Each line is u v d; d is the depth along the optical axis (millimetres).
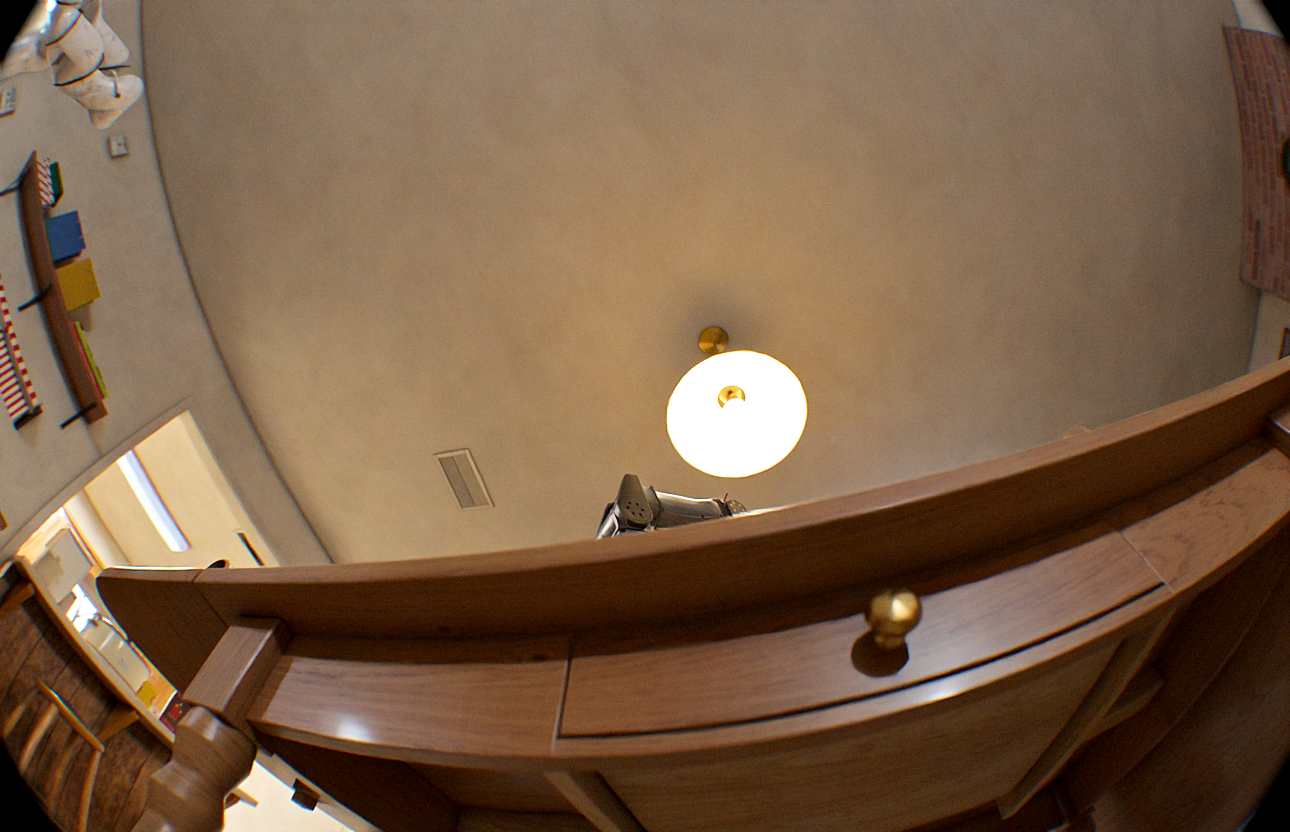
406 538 2519
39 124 764
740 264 1866
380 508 2433
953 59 1455
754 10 1438
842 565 288
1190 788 285
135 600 366
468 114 1617
